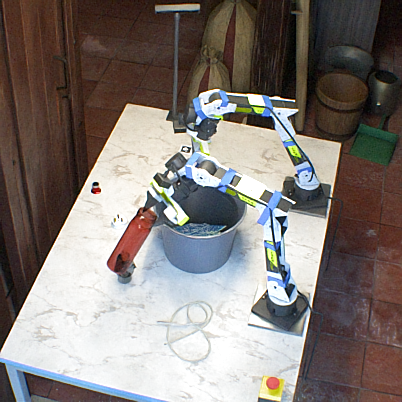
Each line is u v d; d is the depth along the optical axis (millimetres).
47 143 2702
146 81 4609
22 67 2302
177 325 2449
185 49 4877
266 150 3098
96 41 4910
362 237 3765
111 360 2357
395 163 4178
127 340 2414
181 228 2699
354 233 3782
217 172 2235
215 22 4105
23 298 2719
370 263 3644
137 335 2430
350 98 4320
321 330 3352
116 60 4759
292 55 4762
